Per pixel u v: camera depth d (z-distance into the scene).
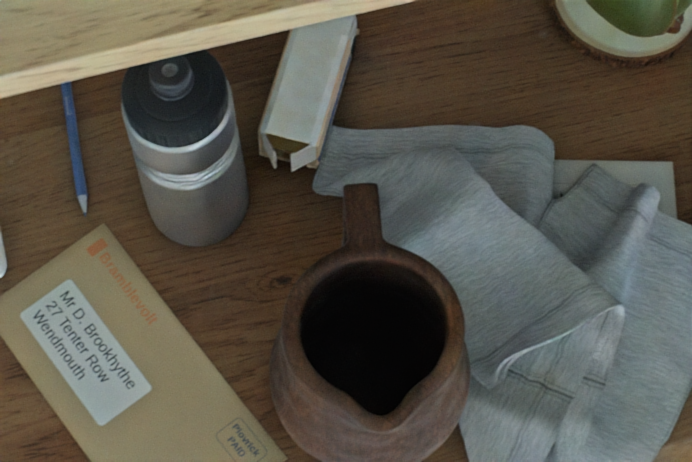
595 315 0.985
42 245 1.041
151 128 0.881
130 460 0.977
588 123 1.108
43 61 0.659
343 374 1.005
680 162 1.098
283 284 1.040
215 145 0.913
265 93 1.102
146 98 0.886
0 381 0.996
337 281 0.900
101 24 0.669
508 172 1.062
